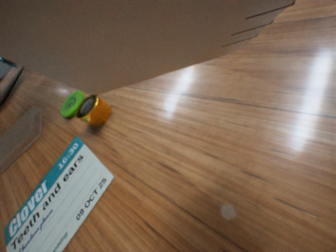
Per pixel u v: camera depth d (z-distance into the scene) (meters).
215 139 0.124
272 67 0.129
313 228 0.079
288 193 0.089
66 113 0.252
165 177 0.129
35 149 0.261
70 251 0.139
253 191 0.097
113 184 0.151
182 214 0.110
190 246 0.099
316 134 0.096
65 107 0.264
